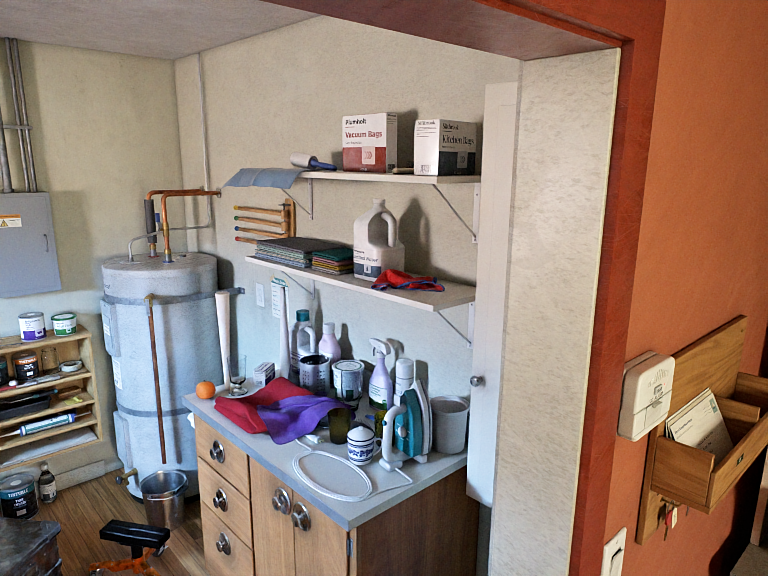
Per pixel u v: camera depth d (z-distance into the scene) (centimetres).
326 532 158.0
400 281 171.6
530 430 75.9
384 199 181.5
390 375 213.6
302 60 224.4
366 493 155.4
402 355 206.8
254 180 203.8
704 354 96.1
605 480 74.8
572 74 63.9
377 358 217.9
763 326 128.5
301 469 167.8
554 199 67.9
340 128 213.3
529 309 73.0
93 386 292.0
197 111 299.3
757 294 119.5
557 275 69.2
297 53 226.2
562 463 72.9
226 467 203.4
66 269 292.8
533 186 69.8
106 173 297.9
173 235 328.7
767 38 93.7
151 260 285.4
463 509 182.7
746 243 106.8
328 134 219.3
